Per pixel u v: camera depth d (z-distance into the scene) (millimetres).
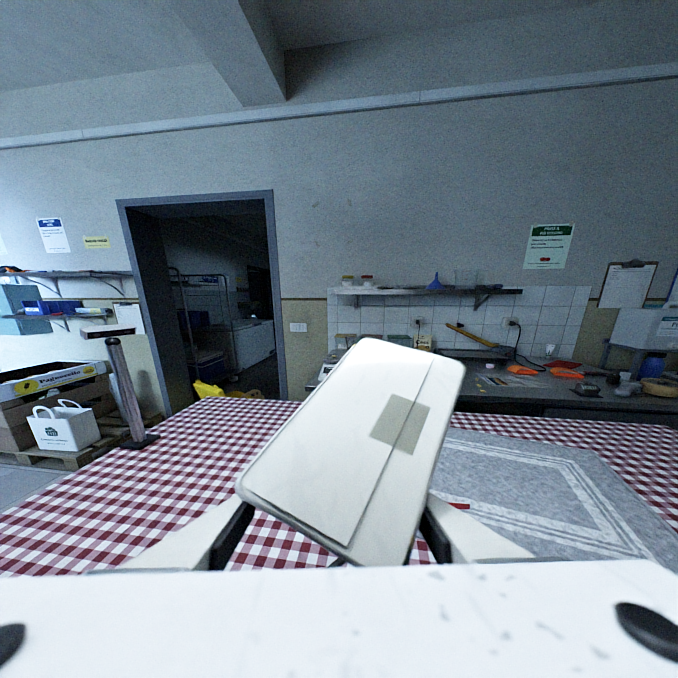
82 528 405
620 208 1260
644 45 1085
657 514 427
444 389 103
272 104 1343
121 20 1131
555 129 1207
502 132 1239
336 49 1238
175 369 2087
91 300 1869
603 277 1357
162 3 1066
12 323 1802
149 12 1099
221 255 3980
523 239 1359
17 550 370
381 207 1412
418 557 360
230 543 67
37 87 1488
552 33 1114
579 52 1119
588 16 1083
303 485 74
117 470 540
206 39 1006
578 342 1470
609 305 1378
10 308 1766
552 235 1334
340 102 1276
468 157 1288
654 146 1174
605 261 1335
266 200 1483
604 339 1381
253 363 3736
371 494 72
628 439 657
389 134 1308
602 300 1376
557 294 1413
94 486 495
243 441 648
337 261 1533
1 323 1817
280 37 1206
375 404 96
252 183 1473
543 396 903
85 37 1205
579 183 1254
